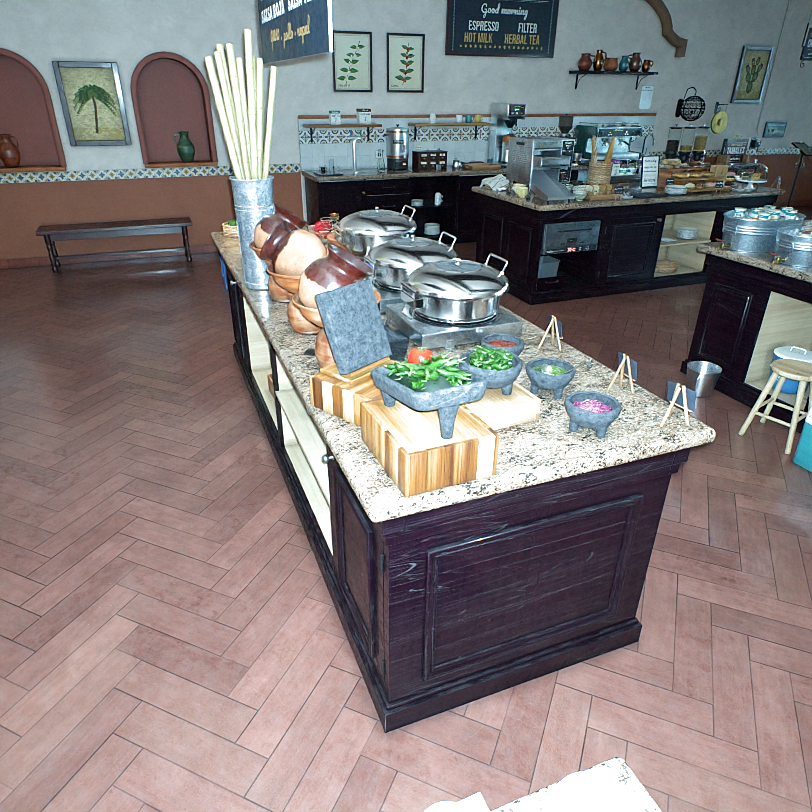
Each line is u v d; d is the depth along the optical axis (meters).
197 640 2.256
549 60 8.119
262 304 2.842
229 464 3.315
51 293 6.049
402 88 7.583
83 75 6.343
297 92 7.171
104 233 6.755
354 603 2.140
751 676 2.133
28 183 6.590
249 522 2.873
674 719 1.985
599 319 5.468
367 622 2.001
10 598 2.435
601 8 8.073
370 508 1.474
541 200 5.607
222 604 2.414
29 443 3.497
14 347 4.787
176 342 4.904
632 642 2.251
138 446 3.476
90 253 7.103
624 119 8.899
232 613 2.373
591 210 5.607
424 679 1.900
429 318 2.429
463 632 1.893
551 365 2.052
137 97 6.603
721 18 8.782
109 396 4.037
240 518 2.899
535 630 2.030
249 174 2.828
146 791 1.770
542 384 1.952
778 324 3.887
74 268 6.893
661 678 2.123
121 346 4.820
